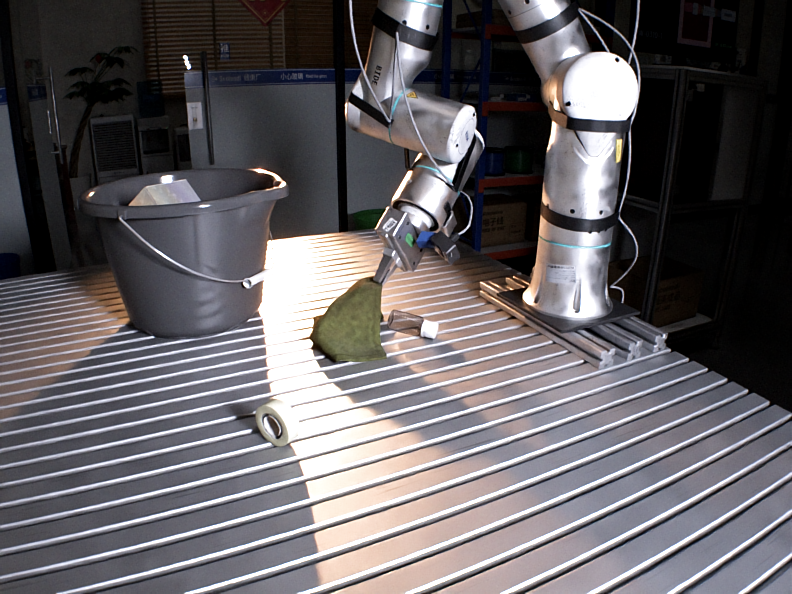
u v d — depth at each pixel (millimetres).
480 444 671
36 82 3047
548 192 905
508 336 949
